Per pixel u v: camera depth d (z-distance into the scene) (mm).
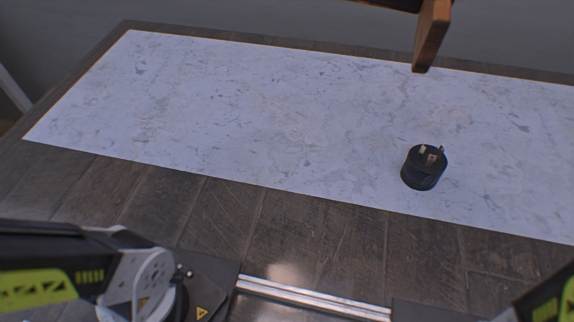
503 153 648
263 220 563
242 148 665
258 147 666
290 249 530
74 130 704
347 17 934
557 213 562
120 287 305
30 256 202
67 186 613
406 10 460
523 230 543
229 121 714
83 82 809
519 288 484
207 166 637
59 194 601
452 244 530
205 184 612
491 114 718
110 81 809
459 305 471
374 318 444
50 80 1480
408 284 492
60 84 807
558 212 563
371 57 859
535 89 771
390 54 867
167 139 683
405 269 506
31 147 676
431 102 745
